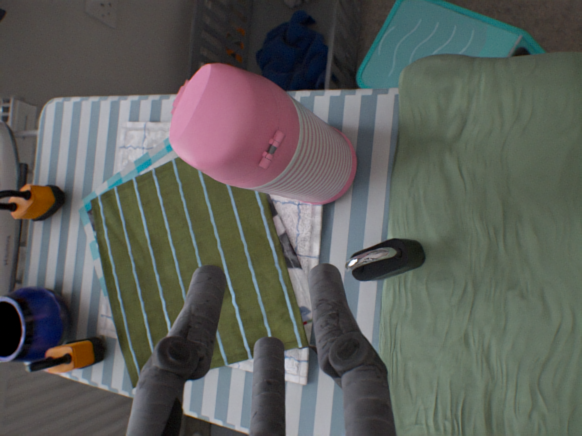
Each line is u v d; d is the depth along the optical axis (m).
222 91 0.233
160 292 0.471
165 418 0.120
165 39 1.269
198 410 0.455
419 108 0.382
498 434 0.344
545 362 0.336
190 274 0.457
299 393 0.413
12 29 0.871
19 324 0.538
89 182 0.530
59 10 0.959
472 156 0.361
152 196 0.482
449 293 0.364
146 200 0.485
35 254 0.559
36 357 0.493
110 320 0.501
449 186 0.369
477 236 0.358
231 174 0.253
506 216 0.351
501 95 0.348
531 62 0.351
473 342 0.356
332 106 0.416
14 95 0.812
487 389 0.350
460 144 0.366
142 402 0.123
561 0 1.126
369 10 1.319
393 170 0.389
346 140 0.387
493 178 0.355
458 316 0.361
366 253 0.319
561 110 0.332
